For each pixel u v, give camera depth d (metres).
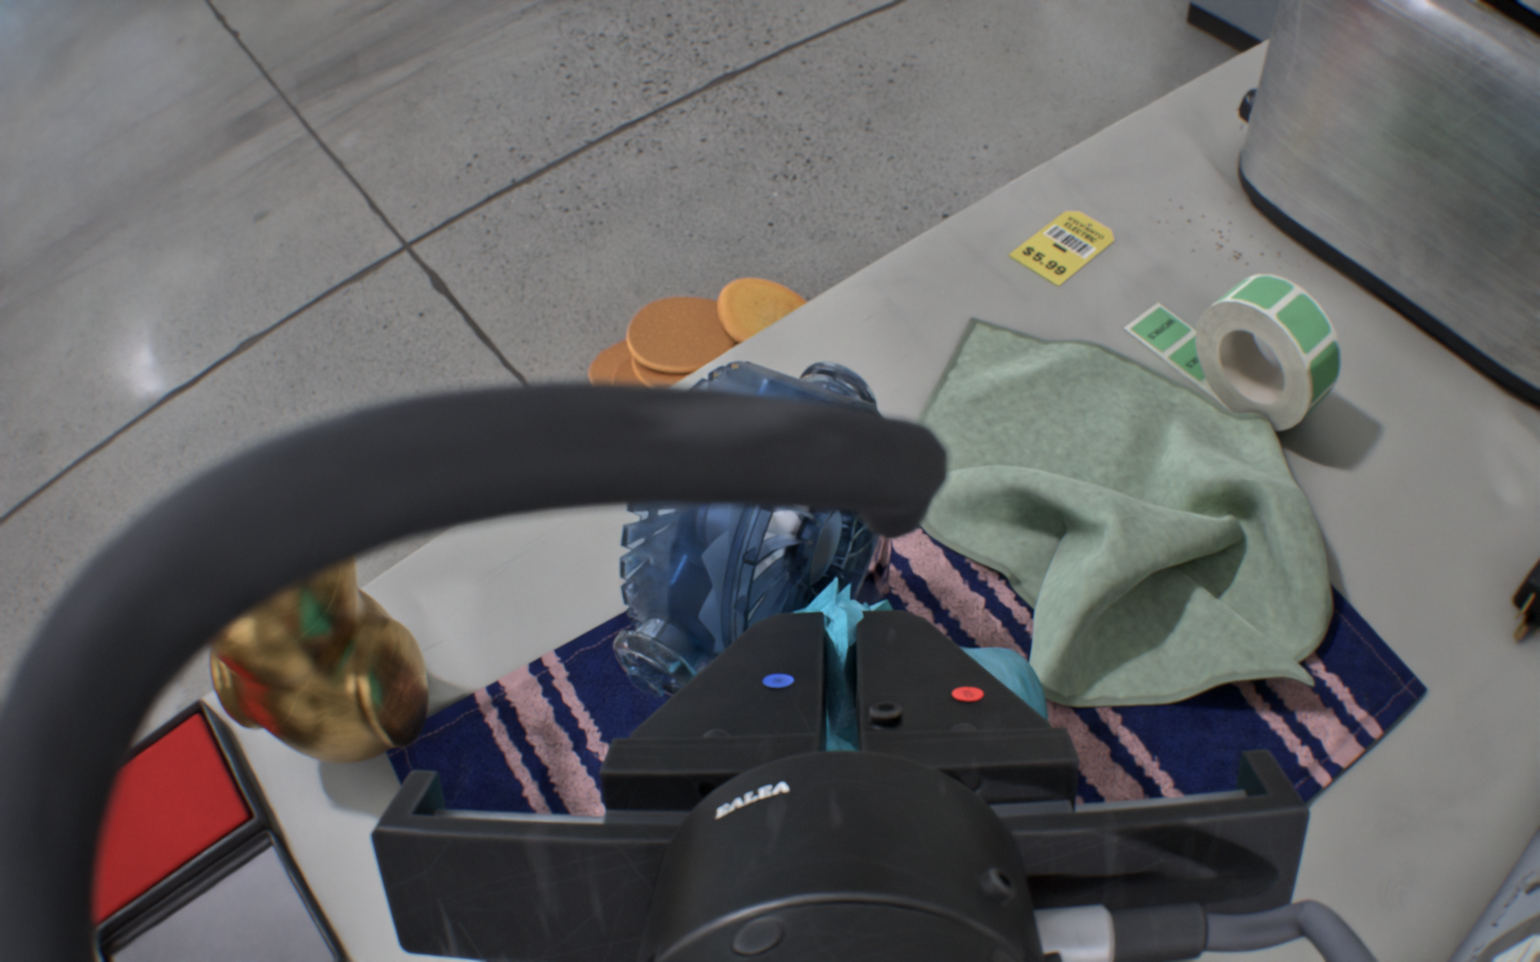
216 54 2.542
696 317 1.716
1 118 2.575
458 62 2.340
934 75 2.172
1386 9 0.462
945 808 0.150
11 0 3.198
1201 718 0.440
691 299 1.745
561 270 1.889
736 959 0.116
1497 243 0.484
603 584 0.501
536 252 1.922
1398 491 0.502
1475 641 0.450
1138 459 0.515
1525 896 0.331
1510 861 0.387
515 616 0.494
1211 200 0.632
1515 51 0.417
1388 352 0.555
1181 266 0.599
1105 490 0.462
